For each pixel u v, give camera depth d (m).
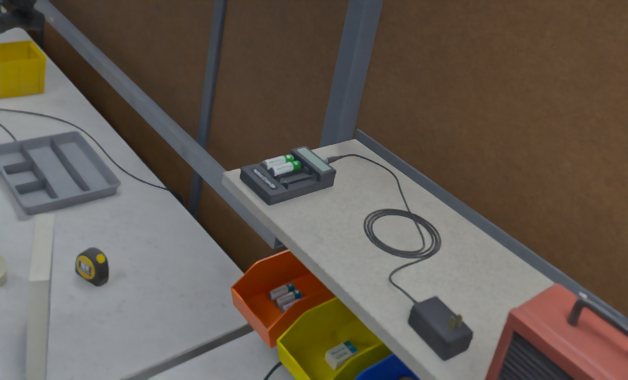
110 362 1.264
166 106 1.918
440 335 0.750
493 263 0.937
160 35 1.899
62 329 1.312
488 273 0.914
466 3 1.093
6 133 1.899
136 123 2.079
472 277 0.900
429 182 1.074
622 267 0.941
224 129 1.696
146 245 1.581
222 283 1.513
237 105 1.639
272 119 1.535
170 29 1.851
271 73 1.519
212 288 1.493
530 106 1.024
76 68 2.405
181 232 1.649
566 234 1.002
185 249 1.594
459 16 1.107
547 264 0.927
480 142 1.102
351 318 1.094
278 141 1.527
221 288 1.498
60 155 1.821
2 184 1.687
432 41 1.156
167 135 1.787
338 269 0.862
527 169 1.040
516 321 0.657
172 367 1.313
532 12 1.005
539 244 1.039
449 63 1.133
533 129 1.025
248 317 1.052
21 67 2.062
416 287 0.859
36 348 1.155
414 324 0.783
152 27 1.930
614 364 0.621
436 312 0.779
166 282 1.483
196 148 1.712
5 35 2.489
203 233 1.661
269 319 1.070
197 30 1.743
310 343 1.040
